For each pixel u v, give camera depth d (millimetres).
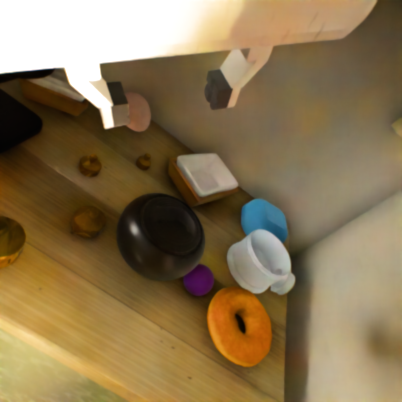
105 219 365
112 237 377
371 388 369
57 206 359
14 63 101
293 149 553
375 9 401
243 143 574
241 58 158
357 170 542
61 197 370
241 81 161
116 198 420
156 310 350
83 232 344
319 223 635
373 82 452
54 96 431
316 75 469
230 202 580
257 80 498
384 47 423
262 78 494
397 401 336
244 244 452
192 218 355
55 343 272
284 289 459
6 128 358
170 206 343
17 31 93
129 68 550
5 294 273
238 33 123
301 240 677
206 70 512
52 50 102
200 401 314
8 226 286
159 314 349
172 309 363
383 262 474
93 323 301
